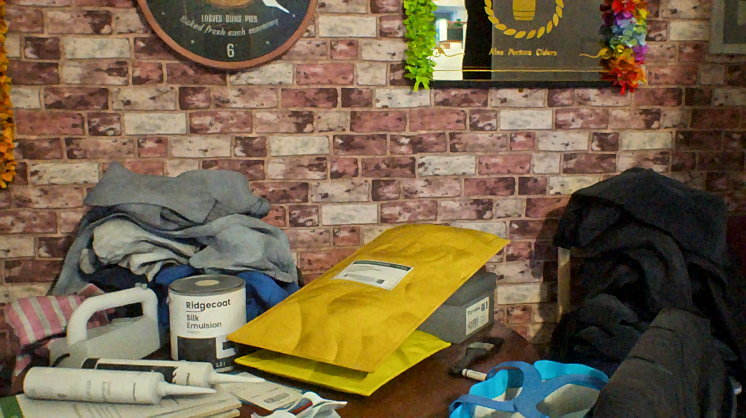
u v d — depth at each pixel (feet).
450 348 4.725
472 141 6.594
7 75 5.872
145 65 6.038
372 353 3.840
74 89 5.971
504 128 6.628
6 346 6.151
